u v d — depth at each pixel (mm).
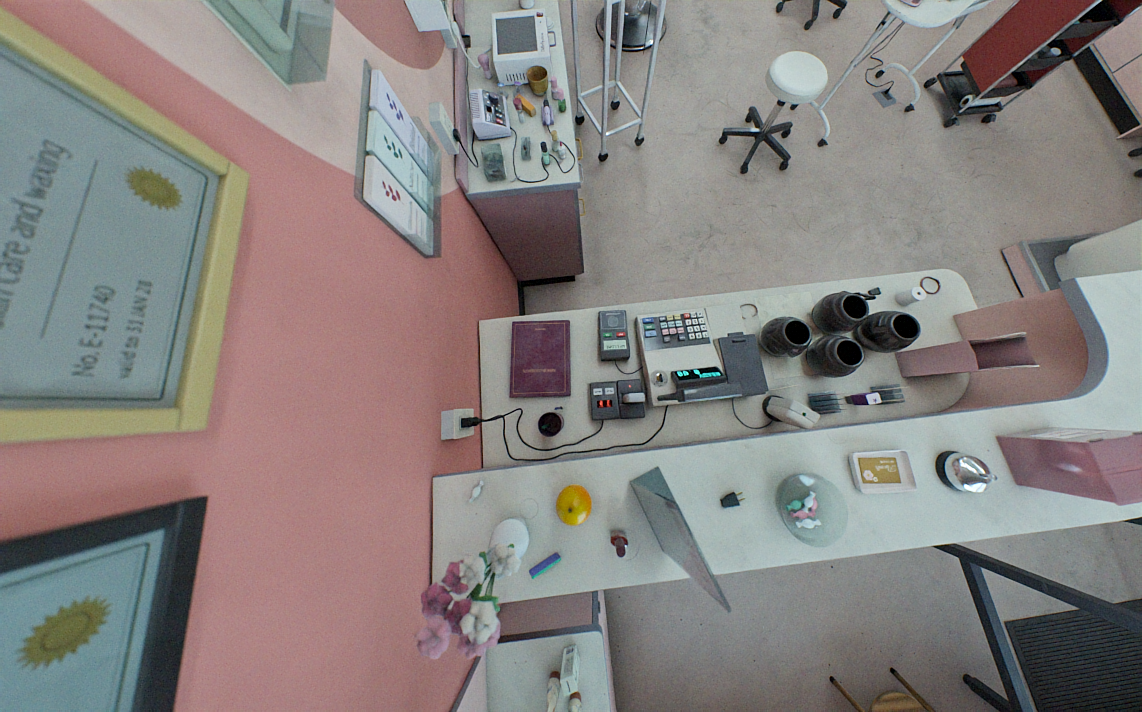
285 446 362
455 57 1099
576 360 1014
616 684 1426
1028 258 1805
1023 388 853
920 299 998
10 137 201
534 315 1051
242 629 301
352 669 418
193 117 309
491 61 1186
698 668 1439
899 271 1902
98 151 239
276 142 395
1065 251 1808
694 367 919
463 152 1040
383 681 469
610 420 969
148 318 255
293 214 407
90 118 236
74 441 217
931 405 975
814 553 618
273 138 391
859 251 1935
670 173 2075
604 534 627
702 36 2363
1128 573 1521
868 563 1536
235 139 346
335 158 492
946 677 1427
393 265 614
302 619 359
